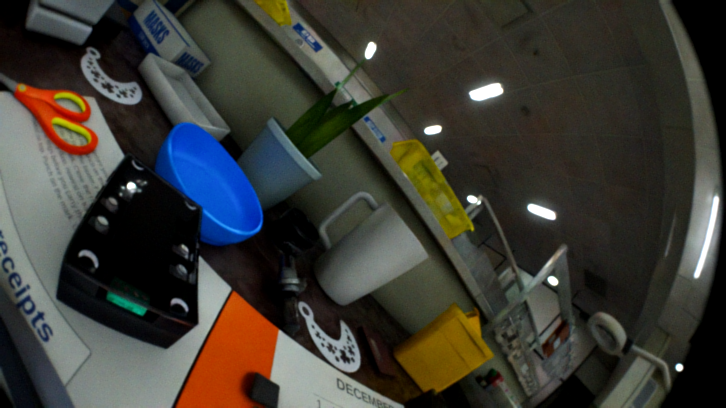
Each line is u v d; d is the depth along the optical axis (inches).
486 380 22.64
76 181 3.82
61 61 3.88
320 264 15.43
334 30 203.35
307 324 10.19
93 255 2.46
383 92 230.88
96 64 6.36
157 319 3.22
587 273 87.23
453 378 13.60
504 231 187.15
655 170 24.90
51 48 3.15
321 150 20.95
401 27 119.29
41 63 2.66
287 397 5.61
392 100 226.66
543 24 43.95
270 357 6.58
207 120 15.46
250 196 12.07
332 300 14.73
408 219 22.50
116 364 2.41
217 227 7.55
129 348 2.97
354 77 228.55
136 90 9.26
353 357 11.03
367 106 13.88
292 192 15.08
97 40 6.82
